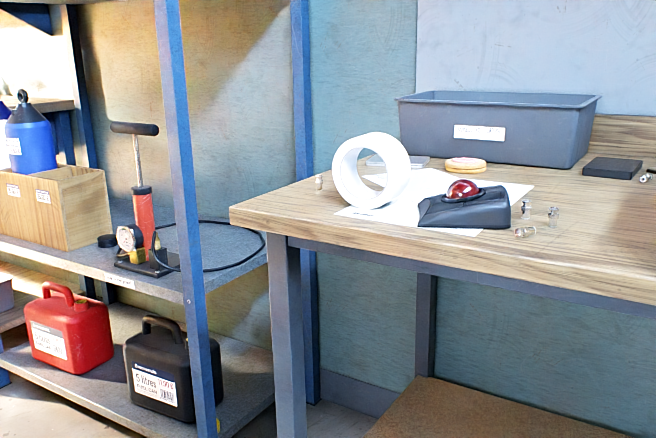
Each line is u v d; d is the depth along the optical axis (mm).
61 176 1726
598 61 1200
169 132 1226
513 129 1120
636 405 1352
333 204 910
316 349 1810
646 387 1330
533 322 1434
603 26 1179
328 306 1769
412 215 844
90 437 1723
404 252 764
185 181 1248
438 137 1208
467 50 1336
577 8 1195
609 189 957
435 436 1352
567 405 1443
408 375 1677
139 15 1877
